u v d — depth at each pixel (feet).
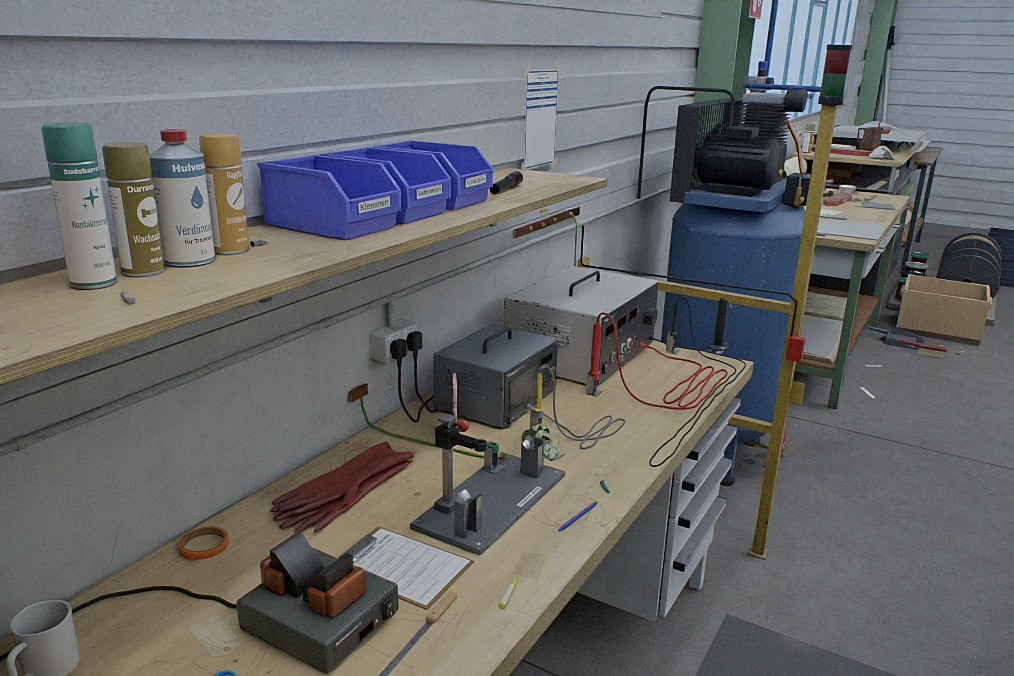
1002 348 16.803
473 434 6.588
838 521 10.519
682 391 7.497
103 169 4.312
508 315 7.776
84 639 4.270
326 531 5.250
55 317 3.496
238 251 4.573
